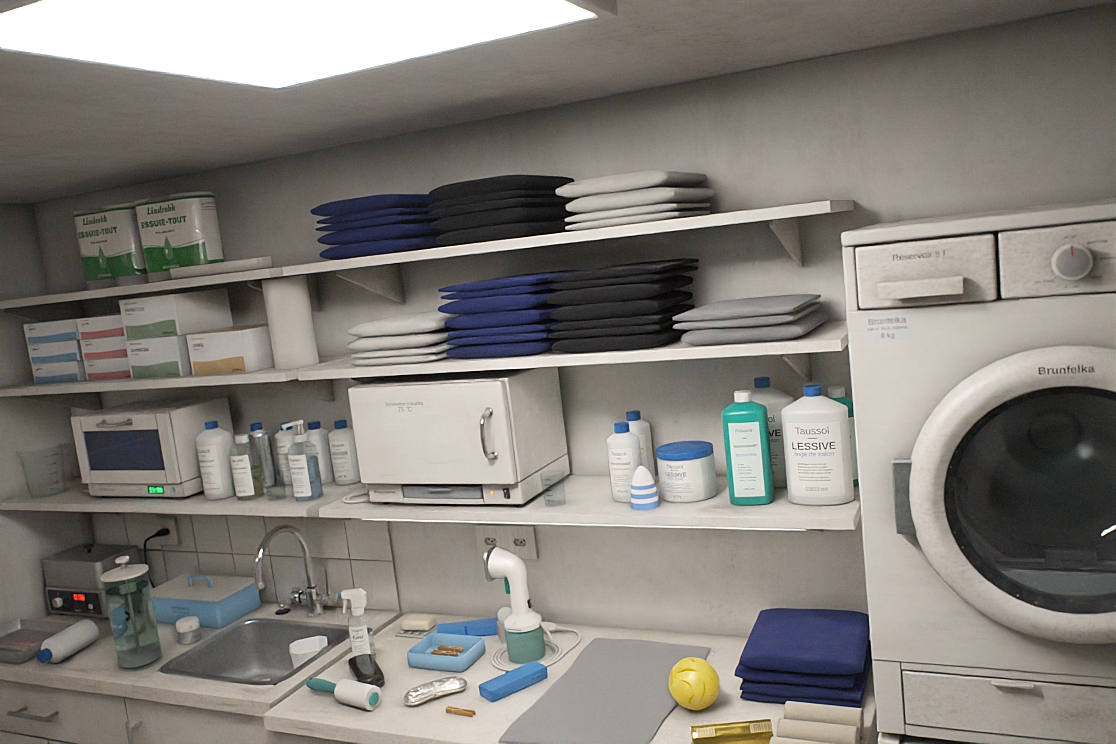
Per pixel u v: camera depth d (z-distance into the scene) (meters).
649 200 1.889
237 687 2.324
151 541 3.083
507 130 2.319
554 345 2.025
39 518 3.034
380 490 2.297
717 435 2.227
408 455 2.210
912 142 1.945
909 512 1.486
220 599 2.721
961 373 1.448
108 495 2.745
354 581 2.753
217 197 2.737
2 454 2.932
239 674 2.732
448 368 2.127
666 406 2.268
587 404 2.354
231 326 2.682
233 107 1.785
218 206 2.741
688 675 1.922
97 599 2.897
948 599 1.513
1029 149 1.859
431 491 2.232
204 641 2.646
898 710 1.579
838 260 2.046
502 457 2.104
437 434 2.166
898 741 1.589
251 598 2.839
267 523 2.857
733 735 1.772
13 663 2.642
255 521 2.876
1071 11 1.792
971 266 1.411
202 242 2.525
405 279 2.516
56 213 3.024
